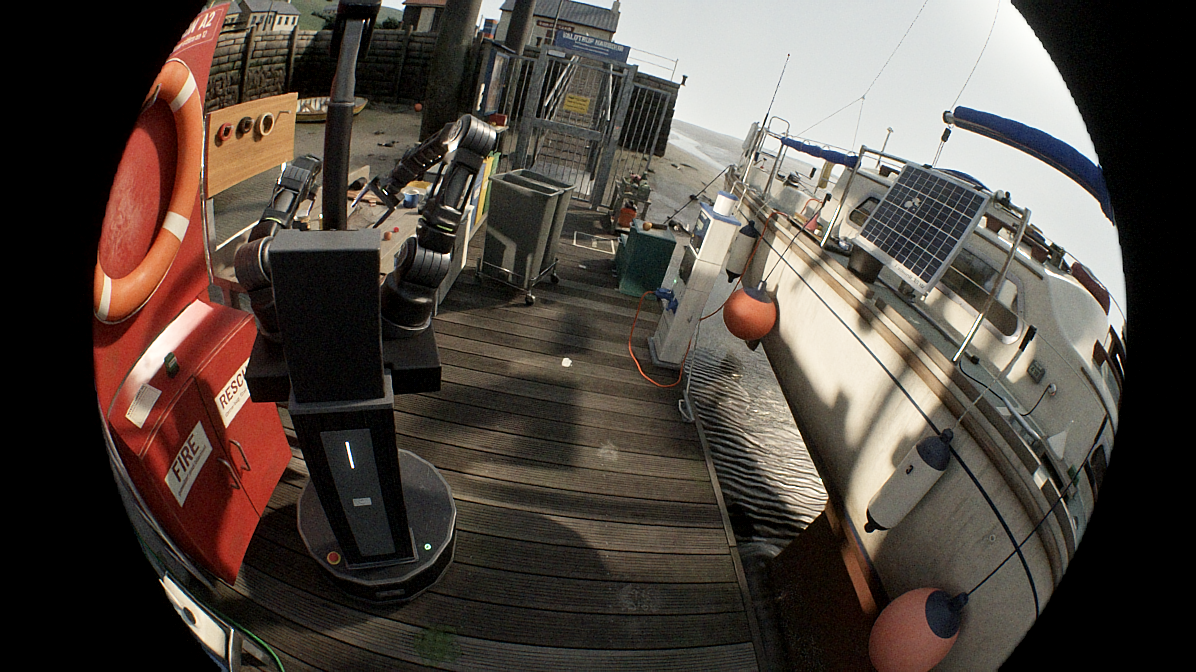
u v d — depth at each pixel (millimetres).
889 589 1276
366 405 745
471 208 3141
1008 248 1283
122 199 402
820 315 1962
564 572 1488
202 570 822
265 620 850
